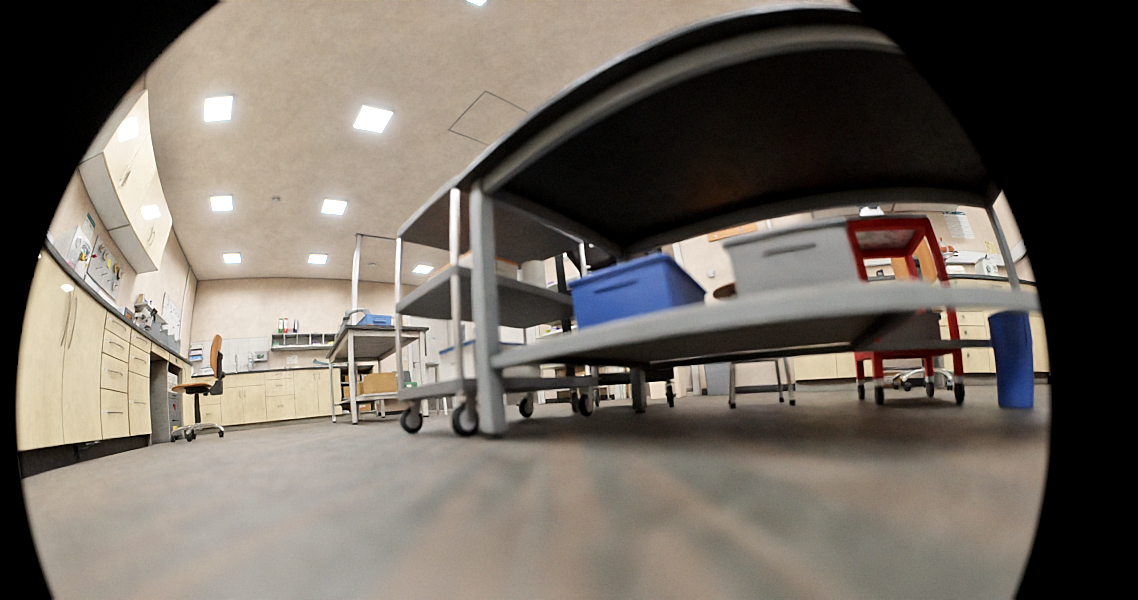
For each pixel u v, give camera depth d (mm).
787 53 171
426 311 1193
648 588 137
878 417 456
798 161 520
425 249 4631
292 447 900
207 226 2062
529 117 544
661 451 479
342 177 2418
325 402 4467
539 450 598
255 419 3648
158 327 1503
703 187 794
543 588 150
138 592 58
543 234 1287
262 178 1876
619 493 299
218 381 1876
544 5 819
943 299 130
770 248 462
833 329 496
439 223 1096
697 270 3000
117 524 110
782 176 621
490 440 807
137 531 122
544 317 1487
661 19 820
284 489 355
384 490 362
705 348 863
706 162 660
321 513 269
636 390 1331
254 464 558
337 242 3755
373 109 1601
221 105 689
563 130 543
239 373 3444
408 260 4923
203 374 3091
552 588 149
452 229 876
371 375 2702
